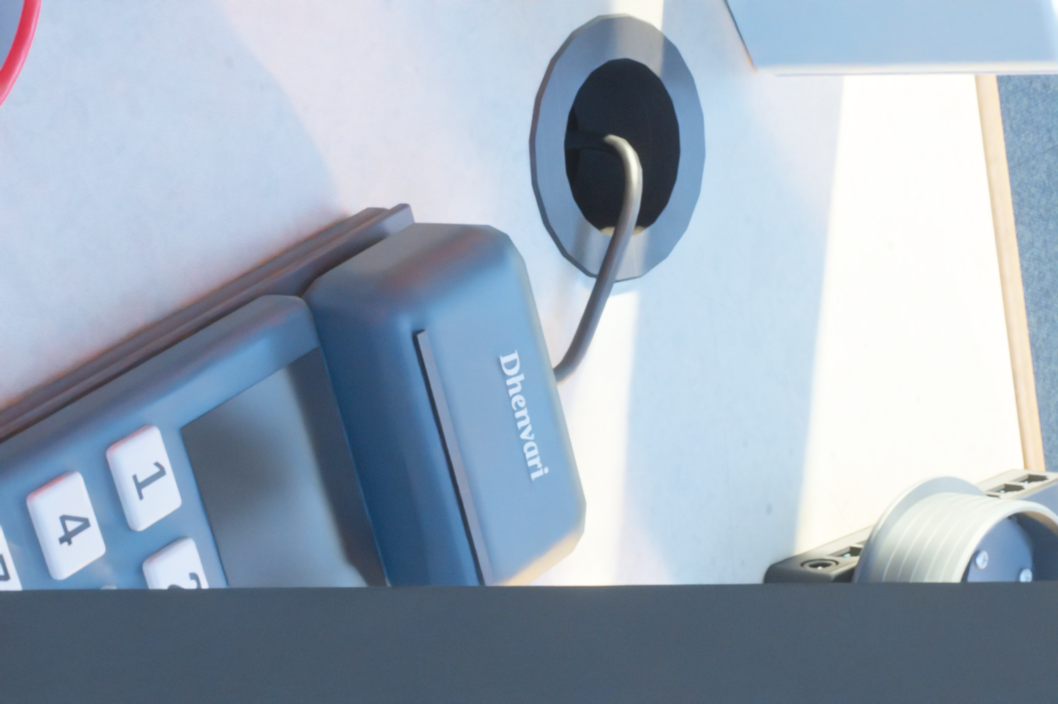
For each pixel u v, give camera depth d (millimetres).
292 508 575
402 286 573
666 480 723
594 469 701
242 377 563
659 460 721
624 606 94
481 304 584
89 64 570
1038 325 2251
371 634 92
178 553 549
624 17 697
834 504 782
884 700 89
